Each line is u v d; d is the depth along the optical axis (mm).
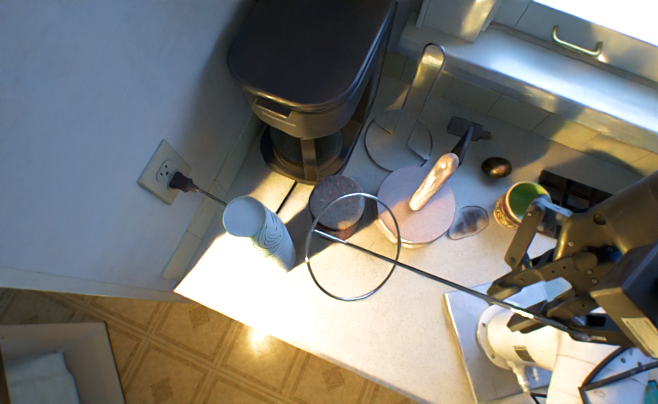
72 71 356
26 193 361
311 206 696
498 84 786
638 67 692
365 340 760
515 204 829
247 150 847
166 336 1598
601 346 462
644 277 194
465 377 748
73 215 431
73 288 480
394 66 885
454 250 817
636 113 687
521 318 339
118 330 1597
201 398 1539
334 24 567
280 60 546
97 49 373
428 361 754
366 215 830
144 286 655
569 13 654
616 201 261
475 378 732
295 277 788
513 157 882
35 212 380
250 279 783
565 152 891
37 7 303
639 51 664
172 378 1555
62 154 383
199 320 1620
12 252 372
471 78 828
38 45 316
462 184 859
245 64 542
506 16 706
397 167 864
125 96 434
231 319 1626
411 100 912
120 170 477
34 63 319
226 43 597
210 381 1558
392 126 891
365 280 792
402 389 737
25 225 374
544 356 569
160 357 1575
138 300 1632
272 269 691
